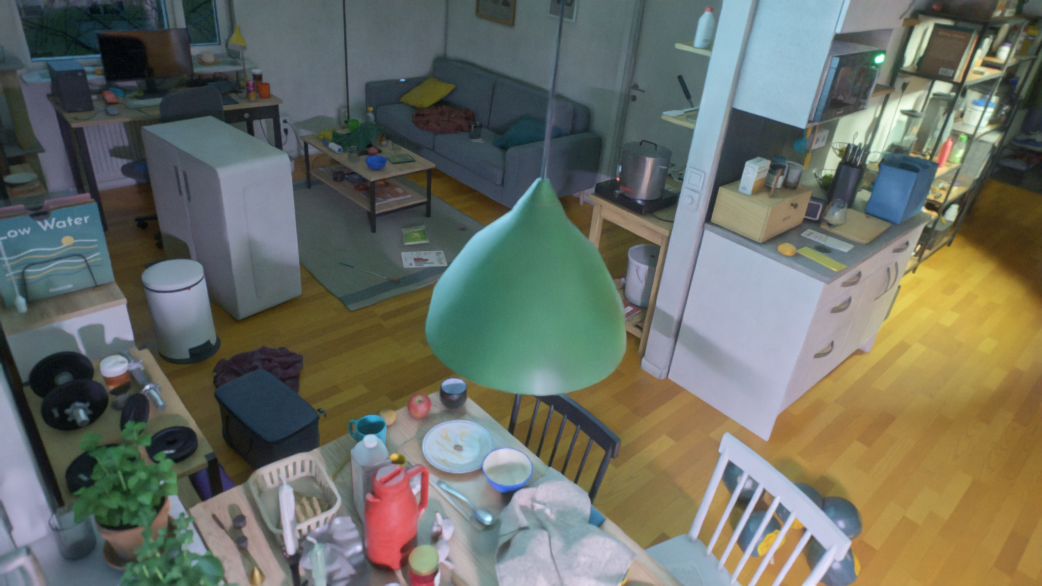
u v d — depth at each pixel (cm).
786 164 313.1
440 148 517.4
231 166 311.8
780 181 293.8
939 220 502.6
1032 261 519.7
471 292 96.9
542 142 475.1
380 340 346.9
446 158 517.4
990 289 468.9
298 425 253.7
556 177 486.2
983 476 299.9
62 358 196.9
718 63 268.7
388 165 454.0
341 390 309.6
